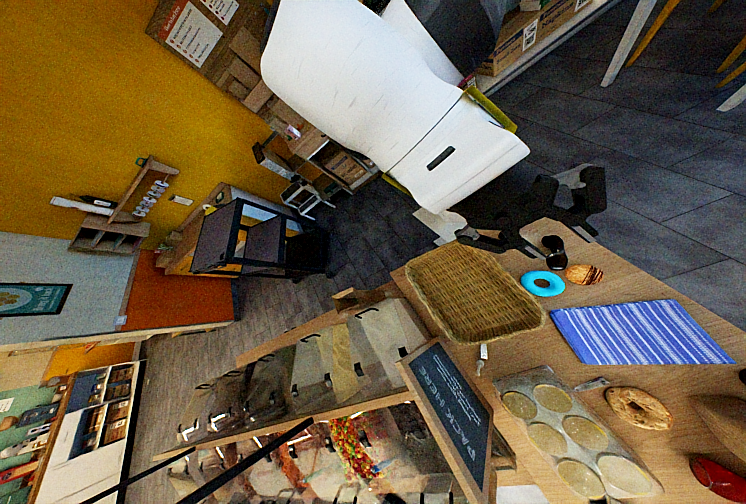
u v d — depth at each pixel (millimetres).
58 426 3002
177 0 1120
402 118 133
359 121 136
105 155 1636
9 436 2977
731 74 1037
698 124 1099
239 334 2732
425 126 132
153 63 1302
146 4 1112
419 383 419
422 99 128
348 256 2132
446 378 513
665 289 480
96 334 1823
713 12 1205
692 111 1126
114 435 3314
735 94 990
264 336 2451
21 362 3460
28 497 2614
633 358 466
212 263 1360
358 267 2019
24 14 1025
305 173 2425
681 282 972
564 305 562
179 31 1212
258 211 2244
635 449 436
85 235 2116
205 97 1529
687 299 459
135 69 1299
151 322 2148
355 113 132
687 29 1244
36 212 1833
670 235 1033
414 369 443
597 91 1396
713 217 980
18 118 1316
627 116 1269
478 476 345
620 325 492
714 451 391
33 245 1953
